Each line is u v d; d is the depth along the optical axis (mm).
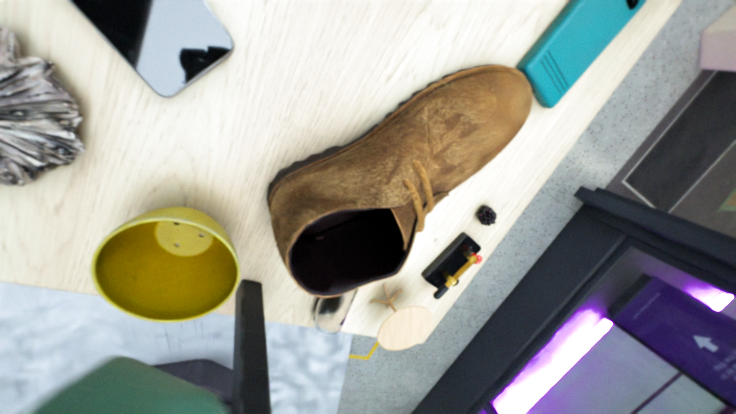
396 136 247
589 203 1816
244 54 241
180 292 280
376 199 200
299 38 247
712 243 1319
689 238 1384
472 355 2269
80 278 287
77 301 347
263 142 277
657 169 1992
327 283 244
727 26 1475
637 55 355
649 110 1715
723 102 1869
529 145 371
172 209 237
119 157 249
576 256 1877
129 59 214
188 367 426
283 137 280
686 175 2122
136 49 212
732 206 2533
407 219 223
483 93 271
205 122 255
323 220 302
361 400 2266
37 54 206
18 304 329
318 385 556
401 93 293
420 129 251
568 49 305
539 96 329
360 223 307
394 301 434
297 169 274
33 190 242
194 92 243
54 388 393
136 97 233
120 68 222
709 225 2575
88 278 289
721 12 1536
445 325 2126
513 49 306
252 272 340
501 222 422
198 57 224
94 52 214
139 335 393
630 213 1596
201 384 410
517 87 283
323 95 273
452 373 2367
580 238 1887
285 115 272
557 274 1938
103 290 228
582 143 1683
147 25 208
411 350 2148
